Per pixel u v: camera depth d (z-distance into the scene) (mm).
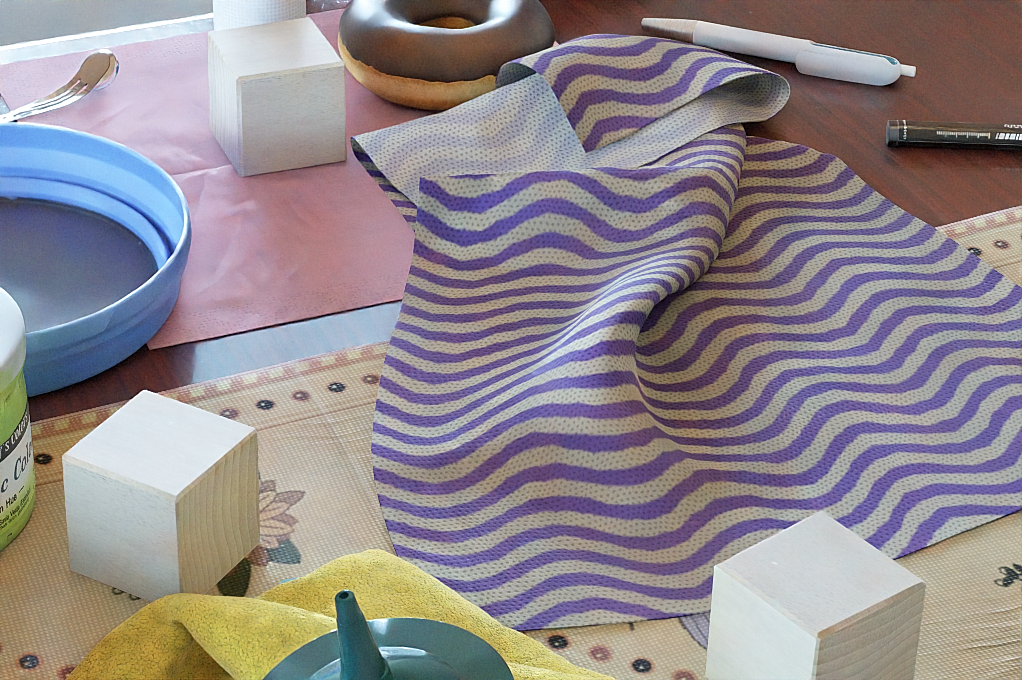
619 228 1133
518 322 1087
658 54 1237
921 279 1125
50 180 1156
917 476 1003
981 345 1083
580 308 1084
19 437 938
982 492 996
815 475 1002
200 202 1169
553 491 982
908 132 1225
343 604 618
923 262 1136
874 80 1282
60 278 1102
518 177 1130
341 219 1160
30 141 1157
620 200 1135
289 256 1132
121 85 1262
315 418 1027
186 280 1113
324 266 1125
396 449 1006
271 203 1170
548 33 1257
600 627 923
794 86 1281
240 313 1092
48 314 1079
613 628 923
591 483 977
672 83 1225
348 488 989
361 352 1067
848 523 977
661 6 1354
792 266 1130
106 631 914
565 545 961
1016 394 1053
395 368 1053
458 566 949
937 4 1364
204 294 1104
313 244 1141
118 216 1140
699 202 1137
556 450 989
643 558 955
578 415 993
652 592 939
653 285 1052
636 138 1208
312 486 990
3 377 913
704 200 1139
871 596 860
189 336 1076
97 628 916
